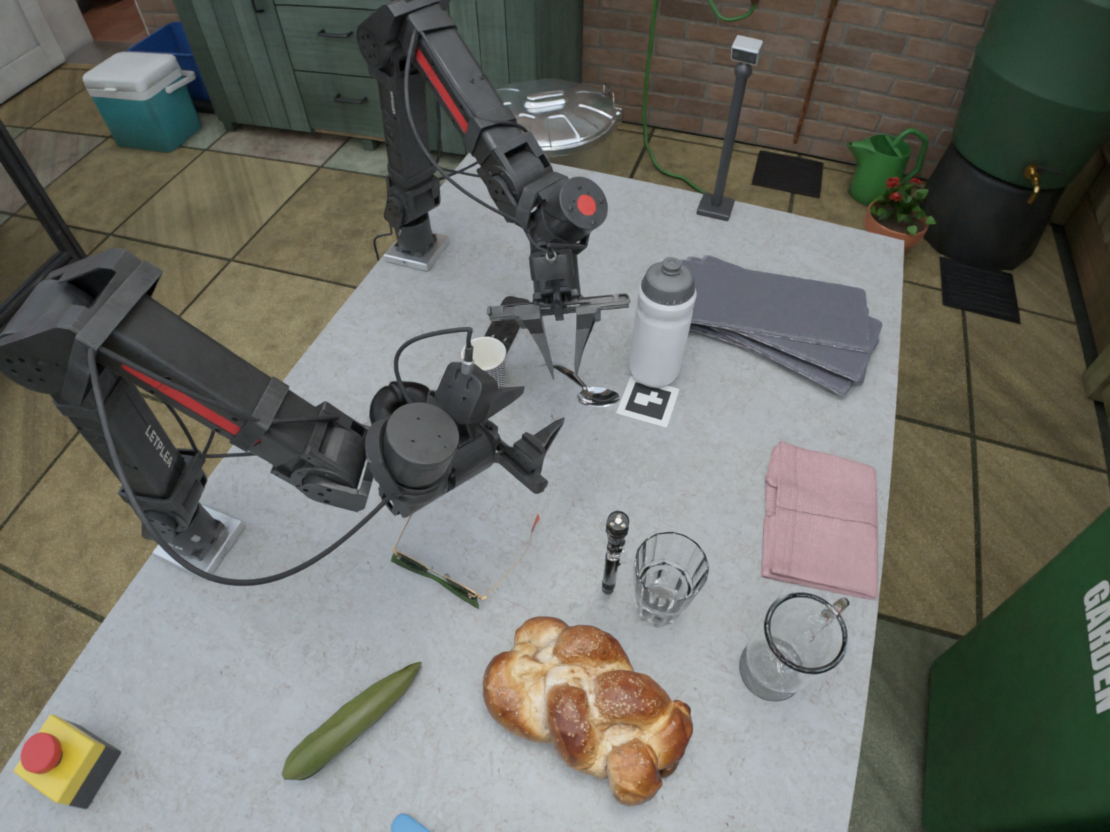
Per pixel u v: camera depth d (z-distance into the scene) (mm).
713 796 617
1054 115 1664
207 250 2257
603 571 708
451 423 560
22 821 592
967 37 2015
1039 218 1975
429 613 736
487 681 642
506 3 1947
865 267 1079
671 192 1210
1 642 1404
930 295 2054
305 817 608
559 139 1725
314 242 2262
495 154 741
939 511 1583
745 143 2656
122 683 685
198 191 2489
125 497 642
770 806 609
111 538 1575
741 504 813
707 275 1011
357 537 795
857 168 2296
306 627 727
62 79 3261
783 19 2190
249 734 656
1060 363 1872
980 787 968
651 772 583
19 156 1684
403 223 1031
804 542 770
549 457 861
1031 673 923
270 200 2428
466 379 581
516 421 897
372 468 551
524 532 796
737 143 2604
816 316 952
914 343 1927
